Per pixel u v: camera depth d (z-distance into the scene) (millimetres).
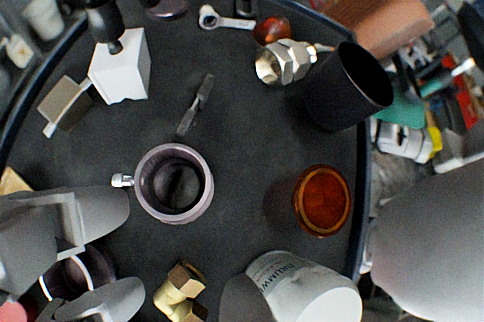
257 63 220
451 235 111
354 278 175
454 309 72
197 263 164
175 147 142
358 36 479
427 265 127
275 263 145
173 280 130
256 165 204
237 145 205
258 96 229
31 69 894
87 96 164
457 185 125
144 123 188
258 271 148
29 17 644
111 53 139
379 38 435
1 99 636
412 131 264
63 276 112
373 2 432
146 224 163
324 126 227
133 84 166
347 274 185
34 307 90
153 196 156
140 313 135
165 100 200
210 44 237
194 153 145
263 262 158
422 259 137
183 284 127
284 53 188
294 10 316
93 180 160
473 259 75
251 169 202
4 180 112
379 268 197
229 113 214
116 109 184
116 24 110
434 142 231
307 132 232
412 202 186
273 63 229
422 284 123
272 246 184
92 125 173
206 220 178
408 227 176
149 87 200
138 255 153
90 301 58
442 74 475
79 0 995
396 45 423
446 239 116
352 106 172
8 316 69
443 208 134
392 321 596
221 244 174
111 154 171
